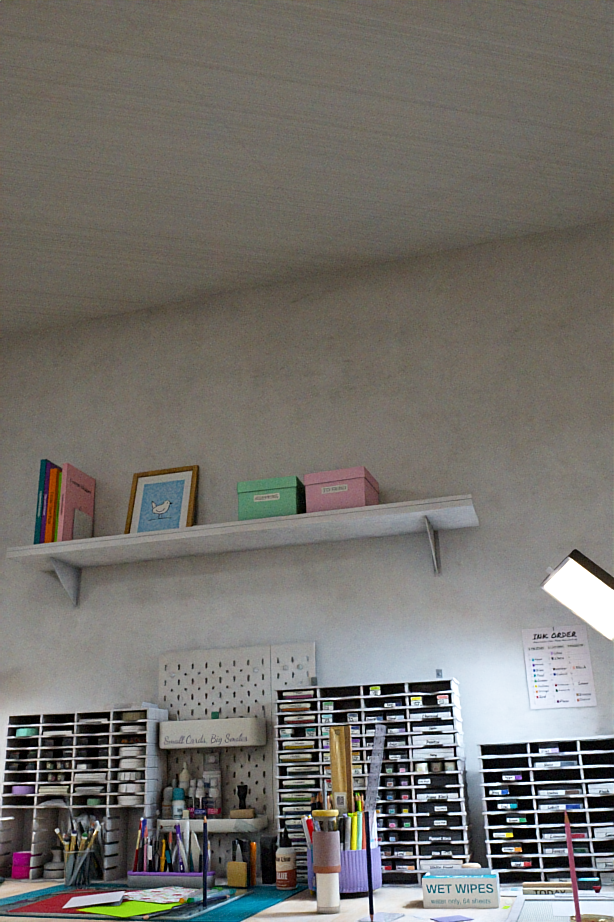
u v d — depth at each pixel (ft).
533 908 4.556
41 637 7.876
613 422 6.981
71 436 8.570
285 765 6.275
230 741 6.606
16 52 5.650
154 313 8.799
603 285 7.425
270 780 6.725
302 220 7.527
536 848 5.914
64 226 7.492
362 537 7.242
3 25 5.436
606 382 7.115
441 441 7.373
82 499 7.970
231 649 7.201
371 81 6.007
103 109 6.179
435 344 7.713
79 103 6.114
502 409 7.308
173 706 7.178
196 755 6.972
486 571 6.871
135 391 8.526
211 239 7.753
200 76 5.915
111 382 8.655
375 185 7.100
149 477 8.092
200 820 6.458
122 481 8.203
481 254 7.894
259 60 5.796
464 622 6.782
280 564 7.422
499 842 5.671
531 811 5.679
